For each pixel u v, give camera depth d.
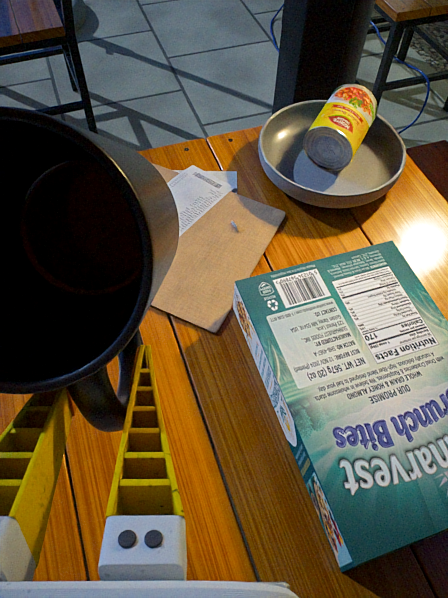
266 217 0.680
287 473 0.492
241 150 0.764
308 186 0.707
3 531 0.120
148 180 0.169
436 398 0.481
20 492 0.129
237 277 0.621
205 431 0.515
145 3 2.470
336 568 0.446
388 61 1.709
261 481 0.487
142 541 0.119
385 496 0.429
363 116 0.694
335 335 0.519
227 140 0.777
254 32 2.333
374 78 2.140
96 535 0.457
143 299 0.139
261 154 0.694
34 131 0.155
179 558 0.117
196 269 0.627
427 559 0.451
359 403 0.477
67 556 0.447
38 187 0.222
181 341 0.574
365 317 0.532
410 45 2.299
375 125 0.757
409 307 0.540
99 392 0.161
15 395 0.532
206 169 0.738
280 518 0.469
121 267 0.231
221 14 2.423
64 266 0.230
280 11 2.451
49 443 0.150
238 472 0.492
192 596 0.103
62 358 0.162
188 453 0.502
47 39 1.493
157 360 0.560
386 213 0.695
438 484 0.435
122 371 0.215
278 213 0.685
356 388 0.485
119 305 0.222
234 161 0.749
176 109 1.988
